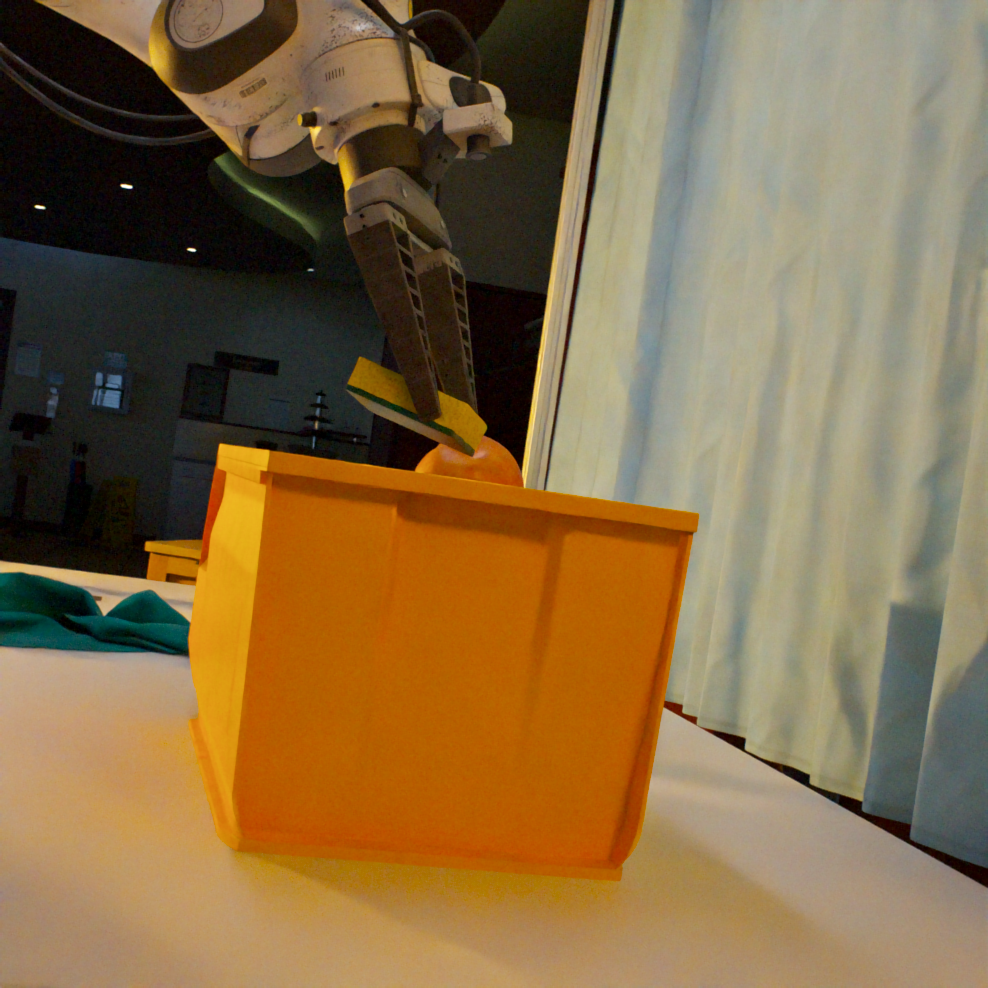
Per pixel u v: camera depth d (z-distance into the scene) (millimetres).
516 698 814
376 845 792
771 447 1435
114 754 949
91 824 774
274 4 1001
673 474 1728
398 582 794
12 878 665
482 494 781
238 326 14727
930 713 1050
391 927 674
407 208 977
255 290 14745
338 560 775
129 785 872
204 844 768
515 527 807
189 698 1195
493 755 814
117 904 650
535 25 5759
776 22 1599
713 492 1599
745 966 693
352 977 601
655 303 1858
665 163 1871
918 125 1201
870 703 1178
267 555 766
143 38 1161
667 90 1931
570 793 825
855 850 986
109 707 1106
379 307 948
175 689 1228
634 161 2031
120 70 6588
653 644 821
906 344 1189
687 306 1737
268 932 642
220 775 859
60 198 10632
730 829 995
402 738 801
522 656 813
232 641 842
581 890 785
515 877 792
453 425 947
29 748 931
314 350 14880
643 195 1943
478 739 811
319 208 10689
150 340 14569
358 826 799
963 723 1022
